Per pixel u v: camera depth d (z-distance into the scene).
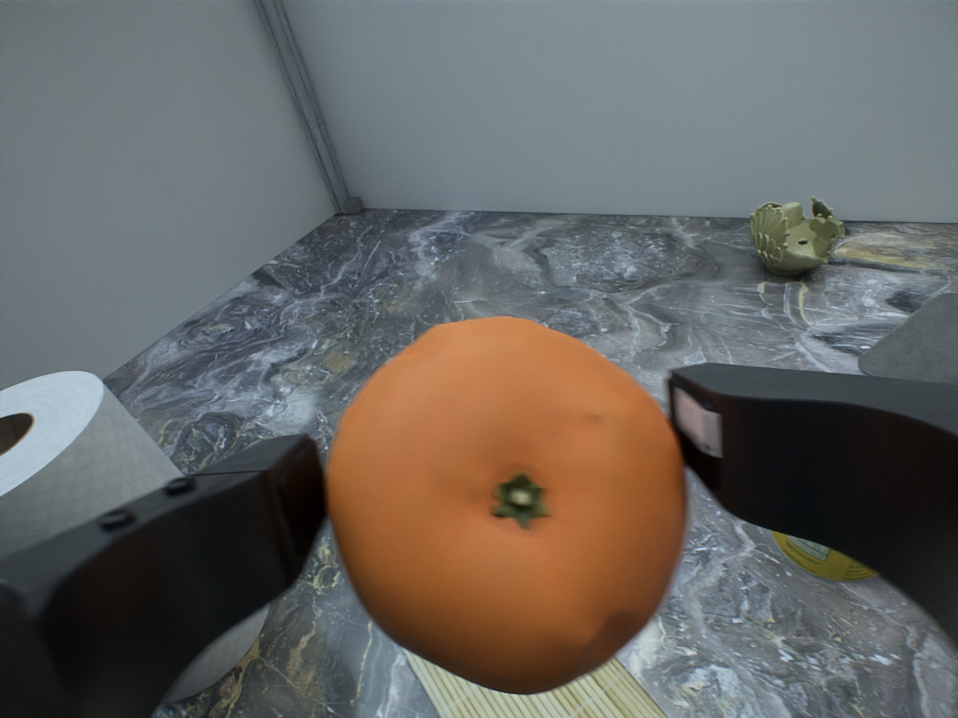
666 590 0.087
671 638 0.360
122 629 0.066
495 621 0.078
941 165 0.625
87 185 0.732
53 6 0.667
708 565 0.393
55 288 0.720
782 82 0.647
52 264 0.713
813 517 0.076
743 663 0.340
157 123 0.797
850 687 0.319
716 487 0.088
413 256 0.899
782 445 0.076
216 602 0.080
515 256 0.824
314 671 0.392
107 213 0.760
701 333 0.595
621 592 0.080
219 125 0.881
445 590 0.079
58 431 0.295
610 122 0.774
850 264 0.635
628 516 0.081
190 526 0.077
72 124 0.705
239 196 0.935
